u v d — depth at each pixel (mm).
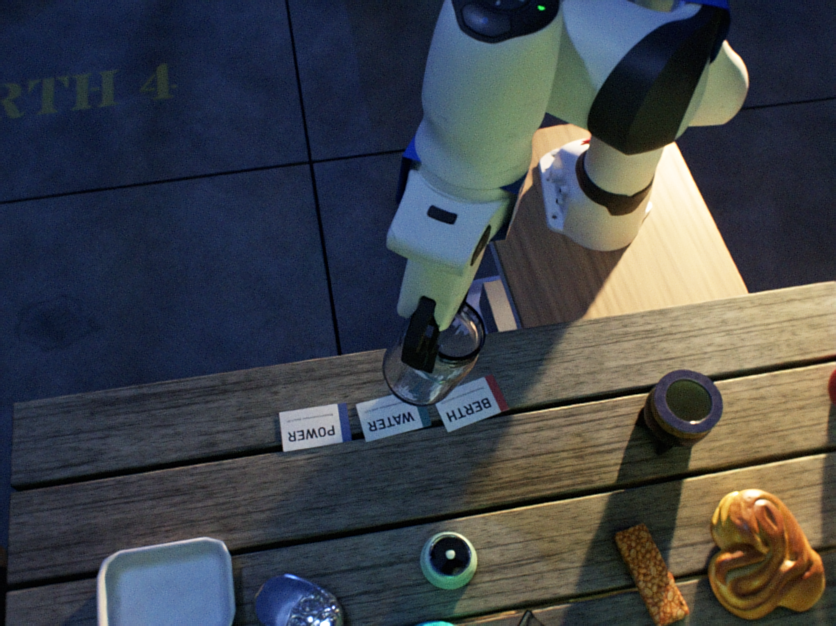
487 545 1056
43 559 1037
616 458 1113
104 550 1044
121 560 1018
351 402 1144
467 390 1154
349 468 1100
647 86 572
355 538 1057
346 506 1076
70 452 1103
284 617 985
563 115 628
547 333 1199
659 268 1422
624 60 577
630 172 1272
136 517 1064
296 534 1058
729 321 1213
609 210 1354
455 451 1114
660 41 574
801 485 1099
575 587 1034
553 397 1152
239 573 1034
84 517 1063
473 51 528
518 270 1415
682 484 1098
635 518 1075
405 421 1131
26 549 1042
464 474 1099
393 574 1037
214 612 1010
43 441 1109
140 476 1090
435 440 1120
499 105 549
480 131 566
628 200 1329
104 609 985
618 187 1307
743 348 1193
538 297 1391
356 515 1071
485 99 547
